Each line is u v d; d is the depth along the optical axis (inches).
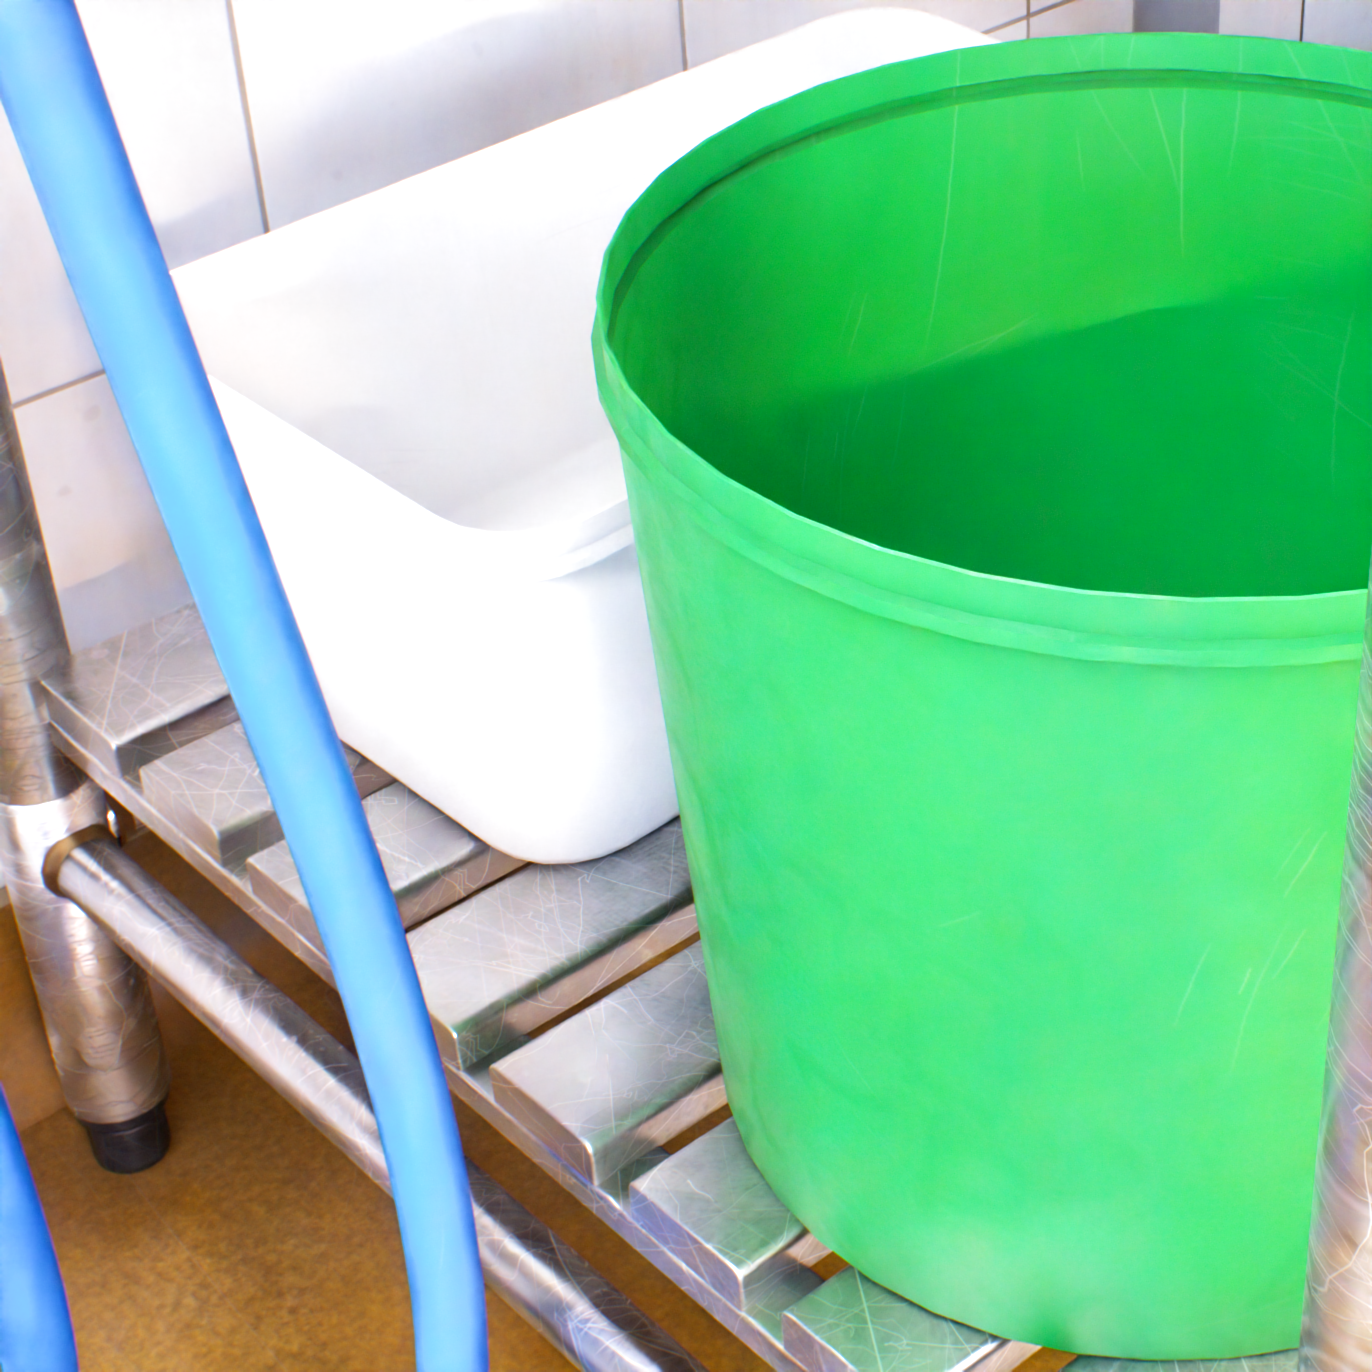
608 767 33.67
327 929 28.92
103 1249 41.56
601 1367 31.82
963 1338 28.58
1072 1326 28.12
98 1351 39.98
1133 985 24.98
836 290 31.34
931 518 33.69
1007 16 50.98
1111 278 32.87
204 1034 45.35
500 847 34.46
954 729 23.60
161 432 25.24
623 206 41.01
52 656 37.46
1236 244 32.62
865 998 26.35
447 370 39.61
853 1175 28.23
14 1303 29.72
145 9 38.34
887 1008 26.24
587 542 31.41
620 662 32.88
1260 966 24.85
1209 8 50.05
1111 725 23.11
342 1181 42.78
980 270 32.35
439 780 34.67
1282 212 32.29
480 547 31.05
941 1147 27.08
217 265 36.21
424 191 38.26
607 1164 31.00
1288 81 31.59
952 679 23.26
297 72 40.55
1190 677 22.71
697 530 24.42
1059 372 33.38
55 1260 29.96
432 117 42.63
